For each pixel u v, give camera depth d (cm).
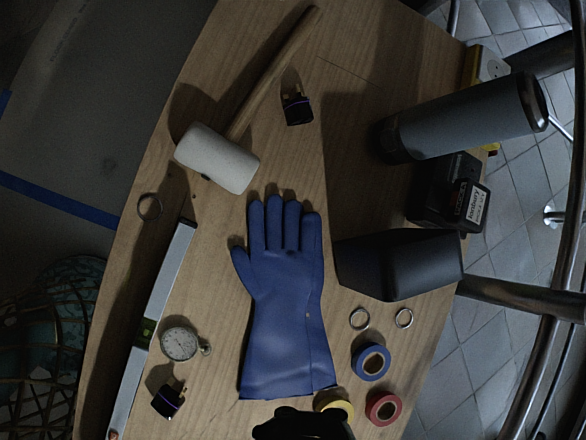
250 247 48.0
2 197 95.9
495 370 166.4
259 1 49.2
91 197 107.4
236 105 48.4
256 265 48.1
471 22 161.5
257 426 15.7
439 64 59.9
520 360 173.5
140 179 44.4
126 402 38.4
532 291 50.1
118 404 38.0
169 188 45.7
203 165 42.5
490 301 59.1
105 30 106.6
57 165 103.1
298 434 16.2
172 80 115.7
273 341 48.8
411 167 57.5
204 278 47.2
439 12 154.2
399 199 56.8
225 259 48.1
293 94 51.1
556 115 184.7
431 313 59.1
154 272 45.1
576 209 47.3
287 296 49.3
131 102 111.2
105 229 109.1
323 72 52.6
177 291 46.0
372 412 53.5
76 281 86.1
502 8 171.5
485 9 166.1
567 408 198.8
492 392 166.6
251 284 47.7
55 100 101.9
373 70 55.4
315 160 52.2
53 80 101.2
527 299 50.4
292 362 49.6
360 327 54.7
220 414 47.6
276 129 50.3
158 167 45.2
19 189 98.3
